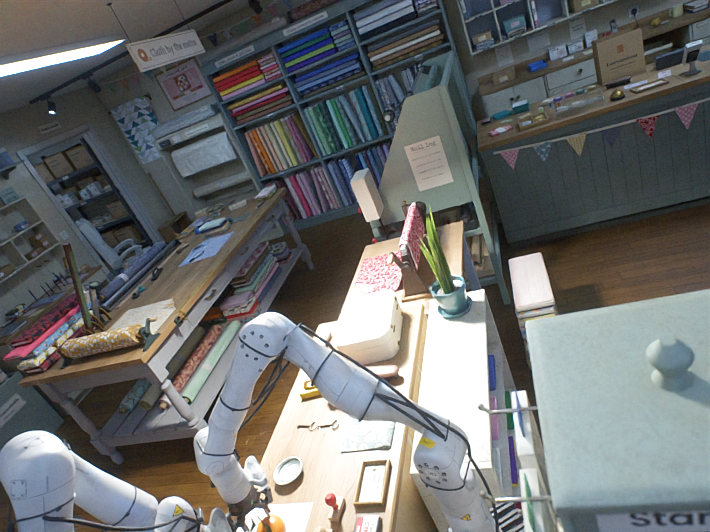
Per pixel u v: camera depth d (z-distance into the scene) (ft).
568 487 1.532
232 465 3.625
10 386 12.501
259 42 16.202
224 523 3.567
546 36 15.362
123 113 19.557
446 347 5.408
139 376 9.079
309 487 4.542
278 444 5.203
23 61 8.896
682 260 9.516
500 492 4.059
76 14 7.858
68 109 18.141
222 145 18.521
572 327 2.130
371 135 17.285
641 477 1.473
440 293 5.836
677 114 9.797
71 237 17.032
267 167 18.775
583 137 10.388
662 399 1.668
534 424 2.466
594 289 9.781
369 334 5.660
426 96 8.442
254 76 16.997
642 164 10.514
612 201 11.070
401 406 3.087
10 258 14.529
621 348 1.926
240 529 4.431
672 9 14.025
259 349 3.072
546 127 10.393
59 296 14.274
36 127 16.735
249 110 17.713
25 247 15.120
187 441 10.645
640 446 1.556
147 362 8.698
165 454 10.550
